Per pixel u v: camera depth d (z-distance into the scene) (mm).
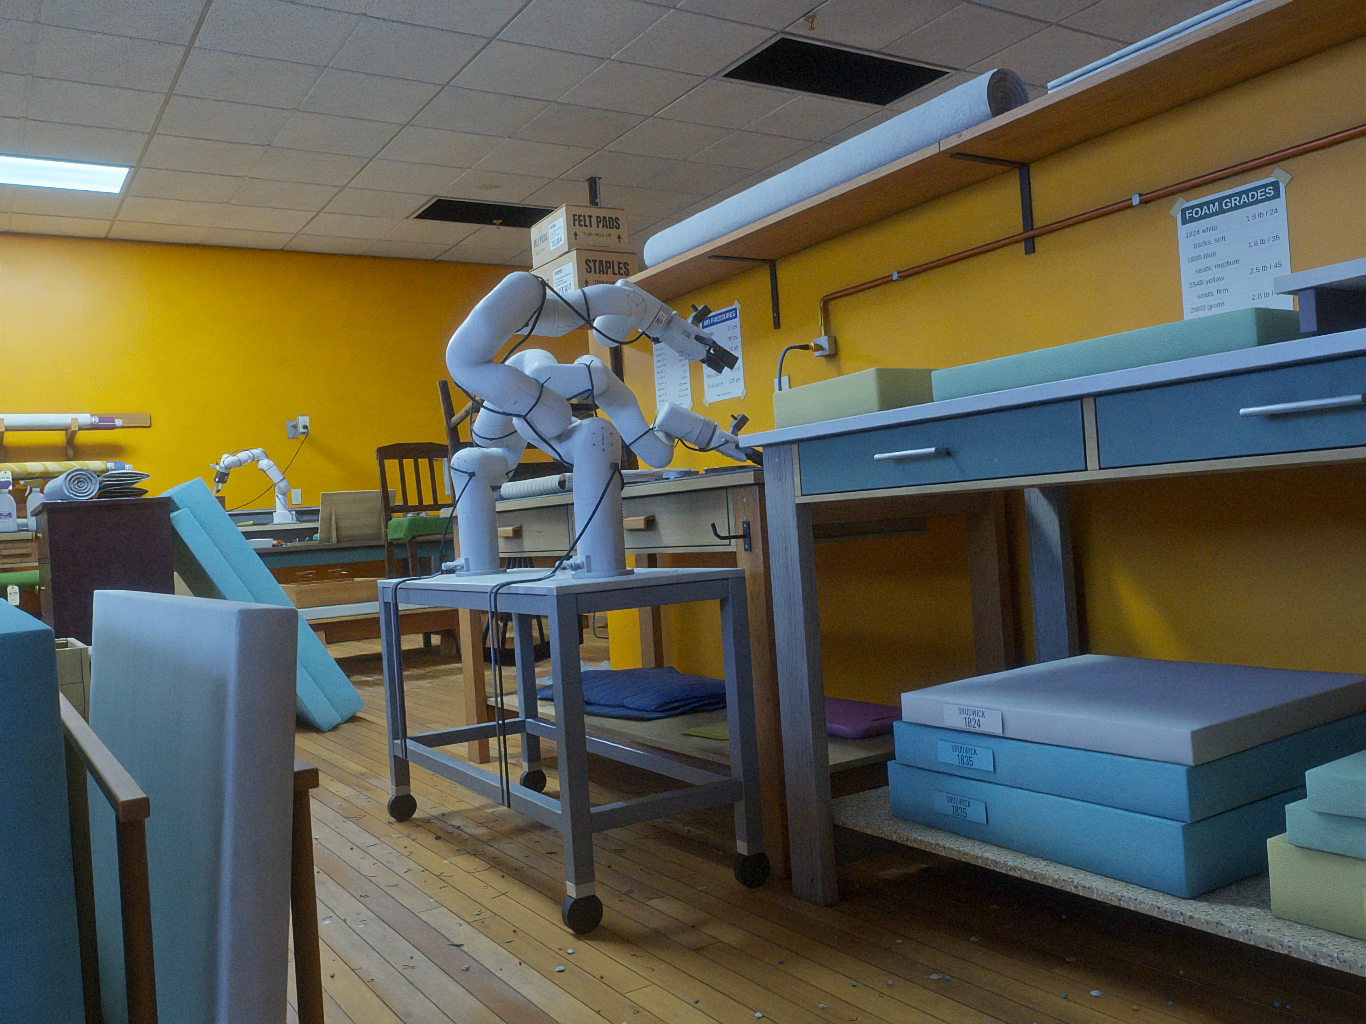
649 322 2473
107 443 8164
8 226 7795
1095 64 2097
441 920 2128
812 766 2060
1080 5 5420
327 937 2078
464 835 2721
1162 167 2272
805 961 1816
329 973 1903
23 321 7920
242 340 8685
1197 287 2221
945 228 2770
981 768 1832
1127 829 1600
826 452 1980
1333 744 1716
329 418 9008
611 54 5634
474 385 2180
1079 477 1539
